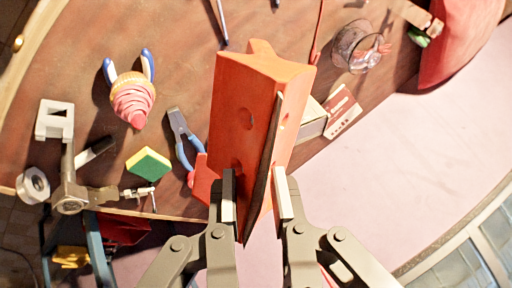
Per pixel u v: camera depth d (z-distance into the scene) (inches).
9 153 11.24
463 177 24.80
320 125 18.83
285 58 17.66
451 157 26.14
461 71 27.54
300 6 14.41
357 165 31.98
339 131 31.69
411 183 27.96
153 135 17.32
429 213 25.91
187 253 3.87
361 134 32.80
